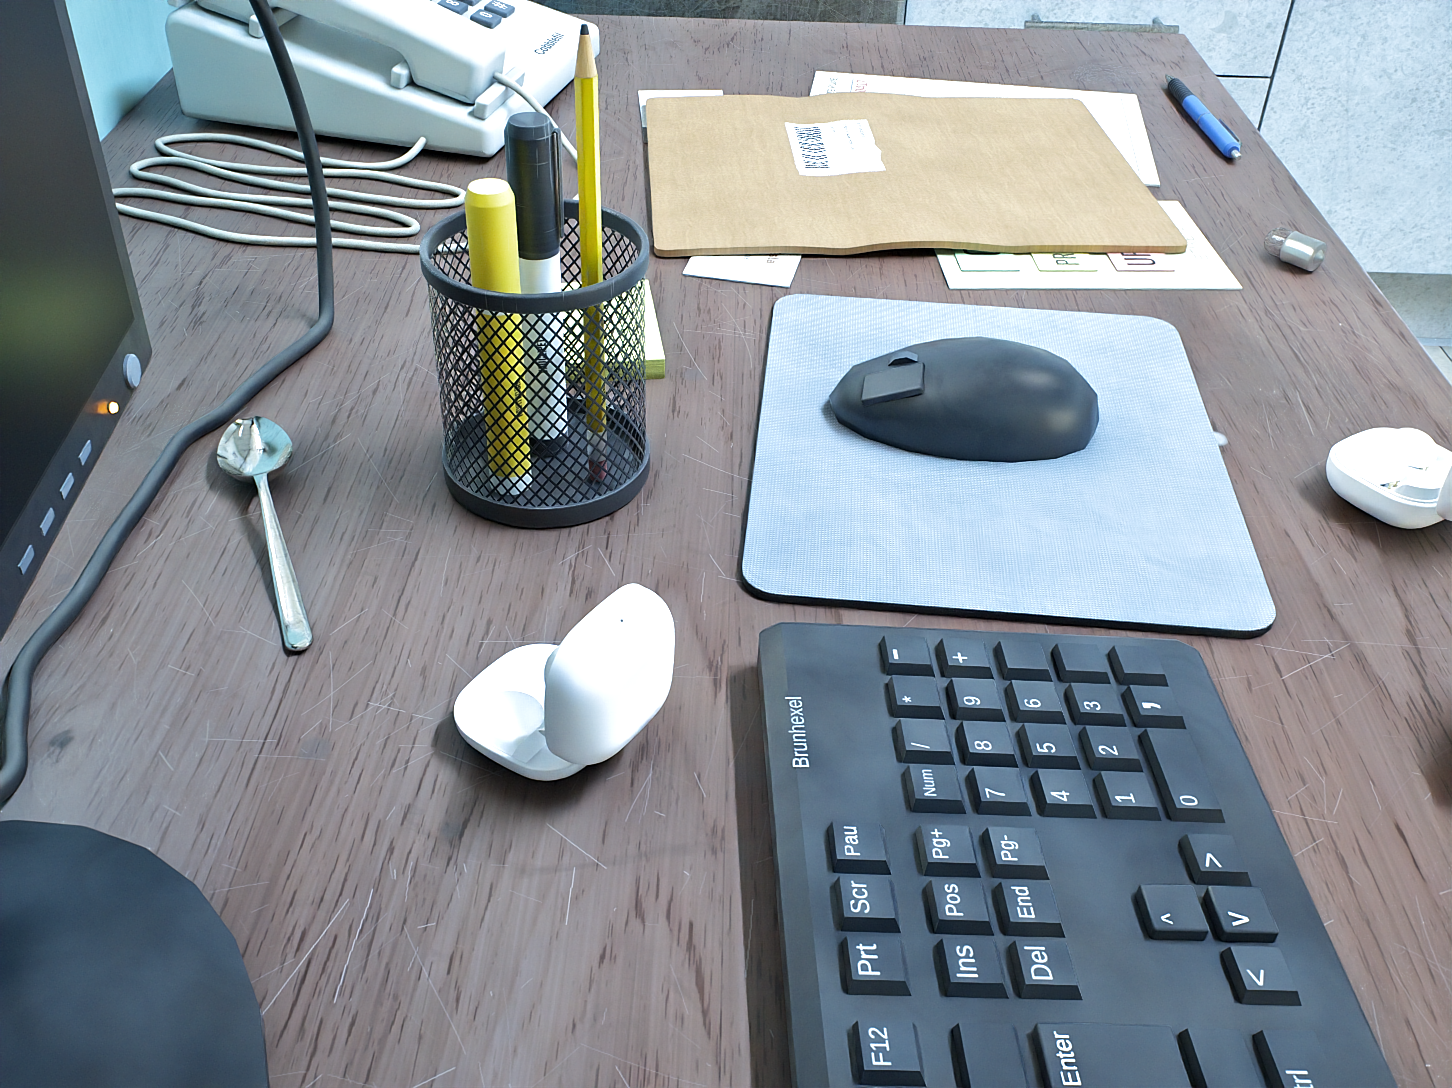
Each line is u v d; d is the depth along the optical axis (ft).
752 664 1.557
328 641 1.570
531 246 1.666
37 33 1.250
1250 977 1.176
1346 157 6.455
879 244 2.353
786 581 1.653
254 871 1.313
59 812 1.364
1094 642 1.529
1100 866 1.277
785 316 2.171
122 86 2.806
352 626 1.591
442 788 1.400
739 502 1.800
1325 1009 1.174
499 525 1.748
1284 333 2.194
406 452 1.872
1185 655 1.525
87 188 1.360
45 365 1.260
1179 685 1.484
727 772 1.427
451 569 1.677
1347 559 1.736
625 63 3.108
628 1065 1.163
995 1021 1.137
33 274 1.237
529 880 1.312
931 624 1.618
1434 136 6.386
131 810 1.368
